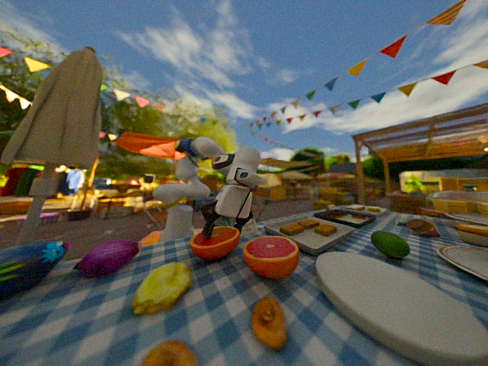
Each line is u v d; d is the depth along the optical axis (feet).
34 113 2.620
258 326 0.432
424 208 2.021
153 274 0.602
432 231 1.358
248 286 0.641
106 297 0.556
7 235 4.836
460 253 0.960
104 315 0.483
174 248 0.979
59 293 0.568
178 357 0.354
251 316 0.497
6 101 18.282
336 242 1.119
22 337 0.409
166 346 0.375
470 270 0.758
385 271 0.669
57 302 0.527
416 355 0.383
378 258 0.935
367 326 0.449
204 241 0.848
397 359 0.386
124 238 4.910
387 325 0.430
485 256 0.928
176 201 1.874
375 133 7.678
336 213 2.127
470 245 1.211
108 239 4.786
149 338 0.417
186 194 1.956
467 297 0.619
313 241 1.157
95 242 4.530
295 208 12.409
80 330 0.433
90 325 0.448
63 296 0.554
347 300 0.520
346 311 0.505
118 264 0.707
